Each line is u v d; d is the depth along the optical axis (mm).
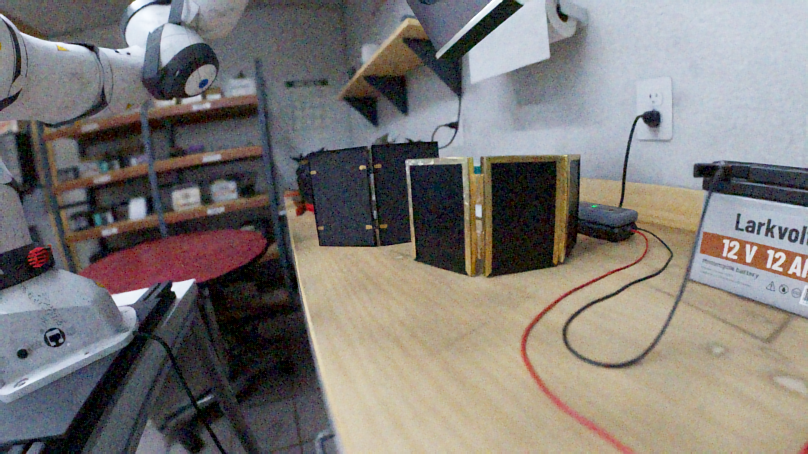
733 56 291
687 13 329
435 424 141
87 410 184
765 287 180
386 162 433
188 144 1891
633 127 413
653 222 477
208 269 857
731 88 310
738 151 326
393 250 440
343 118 2389
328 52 2190
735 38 278
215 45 1790
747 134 307
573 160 336
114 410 210
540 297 266
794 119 238
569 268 324
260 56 1968
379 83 1300
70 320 211
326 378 181
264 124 1713
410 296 292
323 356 204
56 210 1186
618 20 446
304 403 1221
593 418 129
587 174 618
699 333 173
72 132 1150
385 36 1467
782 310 167
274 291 2178
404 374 183
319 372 189
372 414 150
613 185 544
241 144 2079
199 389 1015
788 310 160
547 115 683
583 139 606
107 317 251
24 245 192
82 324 222
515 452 119
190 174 1948
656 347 171
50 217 1438
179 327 464
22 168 1186
